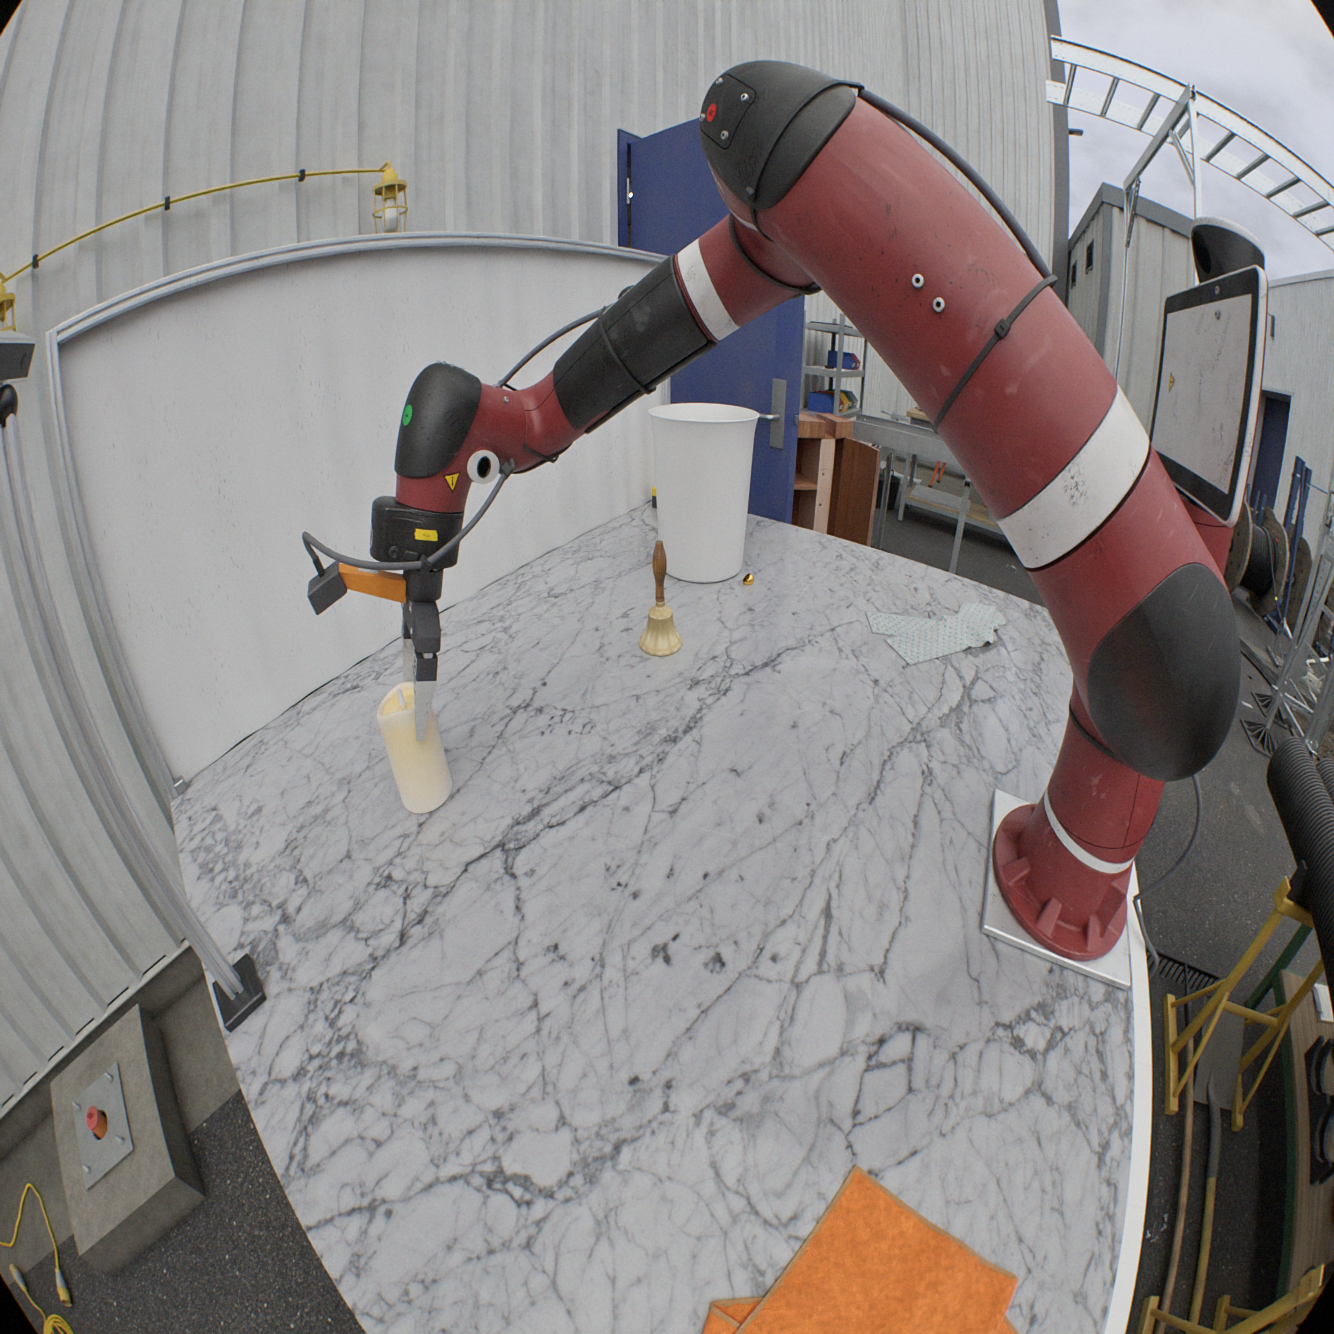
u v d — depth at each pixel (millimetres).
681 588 1077
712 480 987
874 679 811
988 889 468
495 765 656
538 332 1030
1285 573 2609
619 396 506
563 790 624
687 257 416
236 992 341
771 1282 230
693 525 1034
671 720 734
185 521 508
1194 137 856
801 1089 347
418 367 809
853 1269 226
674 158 1601
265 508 629
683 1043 385
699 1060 373
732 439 959
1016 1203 229
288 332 579
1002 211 194
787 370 1608
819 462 2532
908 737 694
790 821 583
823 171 212
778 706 758
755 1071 363
